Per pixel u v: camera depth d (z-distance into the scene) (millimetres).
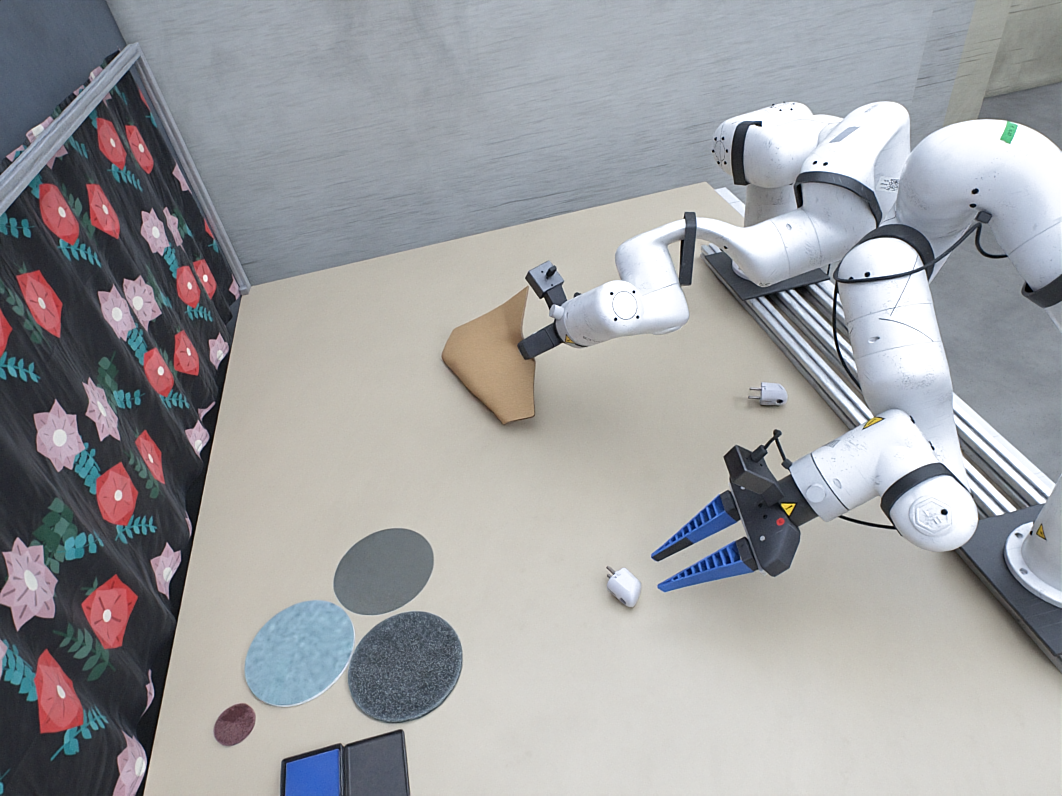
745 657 829
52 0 1294
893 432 714
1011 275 2472
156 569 1017
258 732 848
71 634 777
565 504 1047
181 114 1697
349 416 1280
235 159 1785
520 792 753
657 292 929
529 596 936
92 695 804
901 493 692
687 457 1081
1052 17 3407
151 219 1279
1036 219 664
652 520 1000
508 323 1266
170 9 1555
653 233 925
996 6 2569
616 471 1081
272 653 921
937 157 680
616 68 1793
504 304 1312
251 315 1610
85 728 747
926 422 766
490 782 765
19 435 777
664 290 930
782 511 780
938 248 797
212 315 1463
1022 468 937
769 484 748
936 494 679
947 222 738
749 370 1212
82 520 837
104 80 1149
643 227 1650
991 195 674
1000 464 947
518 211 2004
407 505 1092
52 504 786
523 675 853
